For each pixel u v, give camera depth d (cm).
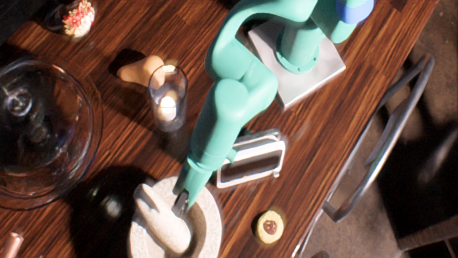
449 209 233.5
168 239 114.5
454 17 276.6
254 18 153.6
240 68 96.4
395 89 172.0
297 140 140.4
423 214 230.8
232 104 90.5
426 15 163.5
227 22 96.1
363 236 222.9
